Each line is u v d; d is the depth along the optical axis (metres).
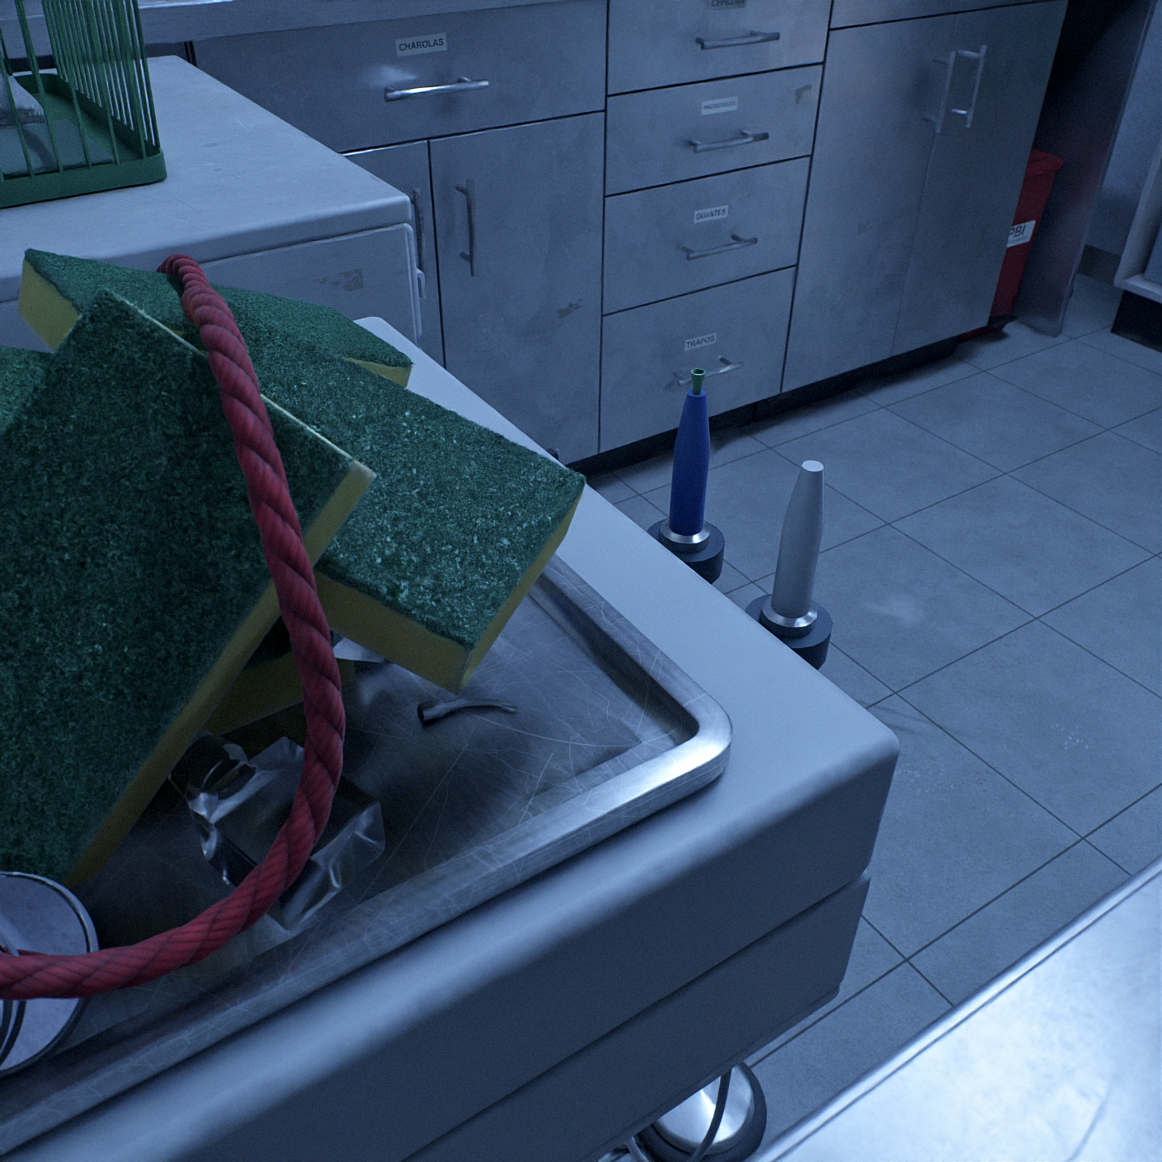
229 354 0.293
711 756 0.364
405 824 0.355
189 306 0.326
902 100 1.957
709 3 1.631
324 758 0.299
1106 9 2.288
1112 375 2.490
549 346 1.797
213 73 1.301
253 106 1.039
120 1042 0.281
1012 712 1.595
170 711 0.299
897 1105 0.215
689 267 1.878
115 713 0.301
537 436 1.883
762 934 0.411
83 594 0.304
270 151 0.918
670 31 1.619
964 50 1.979
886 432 2.267
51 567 0.305
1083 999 0.234
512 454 0.383
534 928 0.329
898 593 1.824
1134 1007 0.233
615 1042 0.387
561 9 1.505
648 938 0.360
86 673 0.302
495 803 0.362
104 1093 0.279
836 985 0.485
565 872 0.345
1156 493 2.083
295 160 0.898
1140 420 2.318
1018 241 2.522
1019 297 2.695
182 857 0.343
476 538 0.352
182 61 1.194
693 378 0.507
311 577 0.288
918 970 1.250
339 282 0.831
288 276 0.806
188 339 0.380
